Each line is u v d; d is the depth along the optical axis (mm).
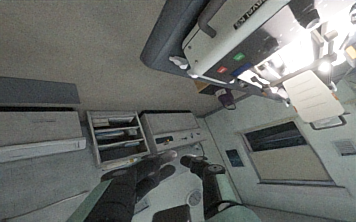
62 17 523
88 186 1361
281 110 2050
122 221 68
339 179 1701
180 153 2312
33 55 639
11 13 470
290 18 163
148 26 656
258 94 879
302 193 1970
